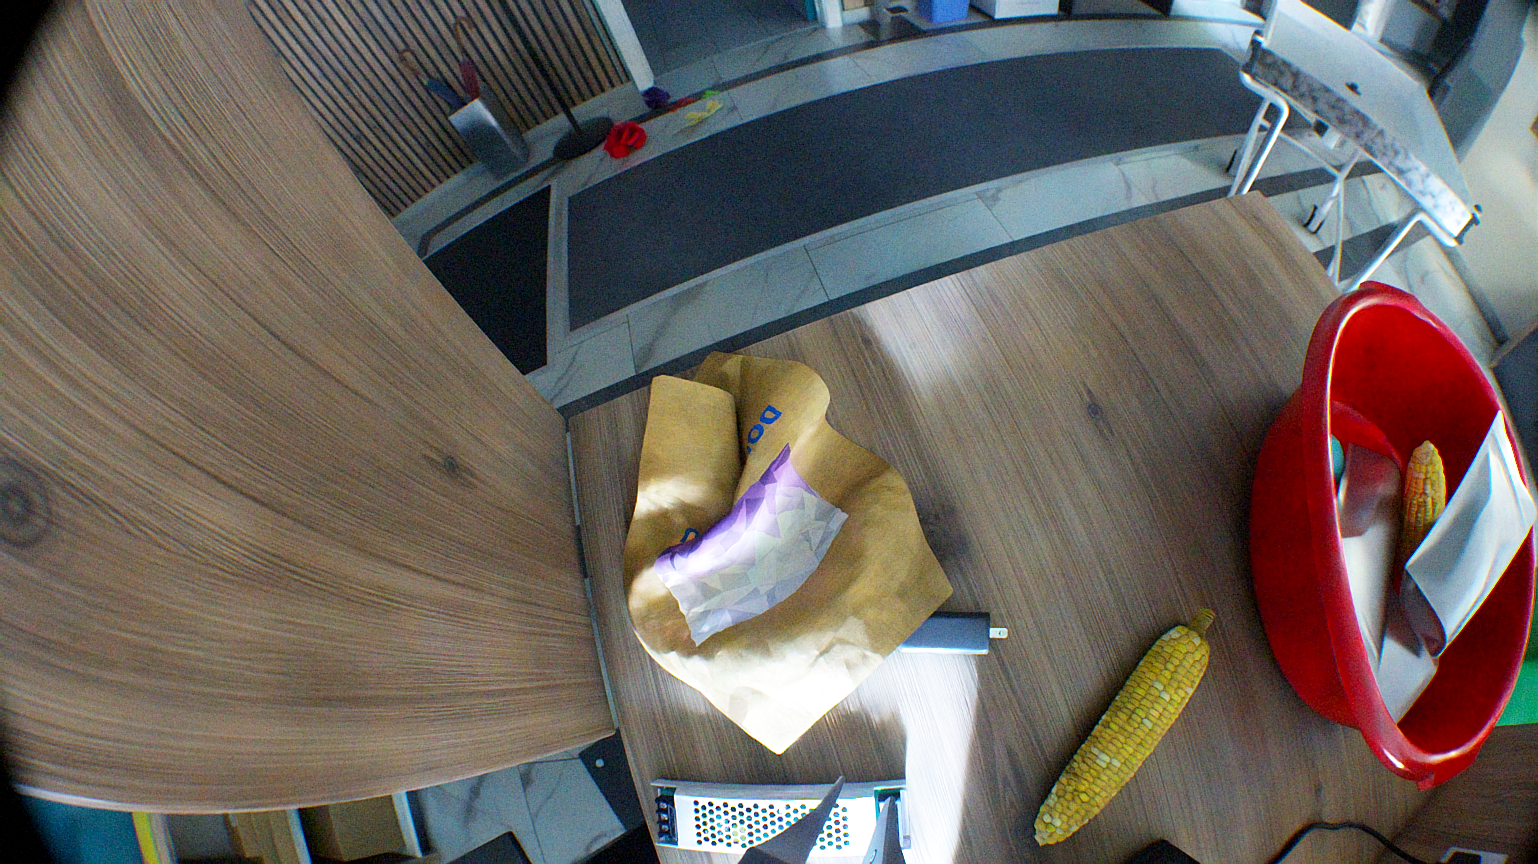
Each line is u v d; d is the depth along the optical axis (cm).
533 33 166.9
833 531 34.8
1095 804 22.3
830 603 29.9
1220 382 35.1
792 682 29.0
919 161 153.3
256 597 9.6
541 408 41.0
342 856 63.2
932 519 36.3
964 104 163.8
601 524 41.3
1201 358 36.4
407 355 22.6
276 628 10.0
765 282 143.6
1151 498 33.2
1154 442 34.7
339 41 120.2
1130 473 34.3
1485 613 12.0
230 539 9.1
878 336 43.4
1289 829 18.5
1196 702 26.3
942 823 27.3
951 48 184.6
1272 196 123.6
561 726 26.6
